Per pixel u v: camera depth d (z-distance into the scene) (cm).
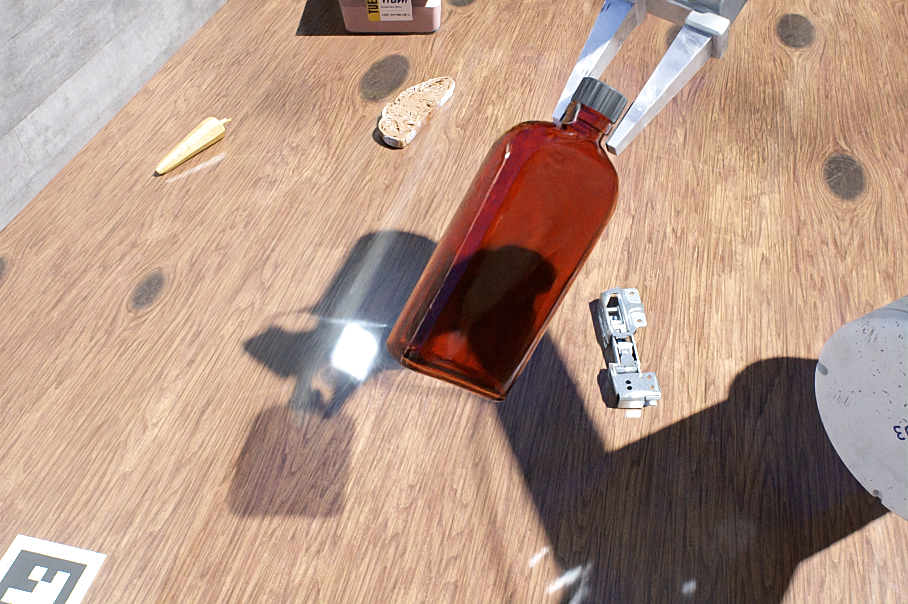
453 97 116.3
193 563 66.9
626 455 73.3
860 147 105.7
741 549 66.7
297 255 93.2
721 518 68.7
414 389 79.1
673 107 113.3
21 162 98.8
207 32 131.7
